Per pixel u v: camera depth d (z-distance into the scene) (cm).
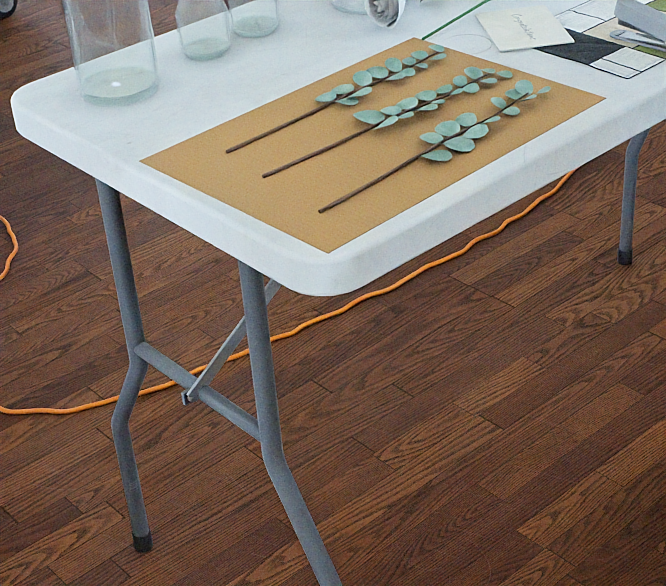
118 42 369.2
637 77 149.3
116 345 240.8
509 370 226.5
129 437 183.2
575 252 257.9
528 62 154.9
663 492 197.9
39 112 151.8
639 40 156.6
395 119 139.9
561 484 200.9
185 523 198.9
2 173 303.9
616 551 188.0
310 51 162.1
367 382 226.2
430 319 241.3
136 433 218.3
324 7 174.8
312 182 132.6
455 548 190.7
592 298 243.7
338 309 246.2
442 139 137.9
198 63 161.2
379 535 194.0
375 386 225.1
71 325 247.5
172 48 165.9
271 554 192.1
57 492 206.9
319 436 214.5
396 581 185.9
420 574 186.7
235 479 206.8
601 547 188.9
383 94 149.6
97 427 220.4
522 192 135.2
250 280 135.1
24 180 300.1
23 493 207.3
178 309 249.8
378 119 143.1
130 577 190.0
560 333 234.9
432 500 199.7
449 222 128.6
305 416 219.3
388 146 138.3
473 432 212.8
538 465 204.9
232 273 259.6
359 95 147.3
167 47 166.3
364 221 125.1
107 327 246.1
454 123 140.0
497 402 219.1
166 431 218.3
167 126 146.3
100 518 201.1
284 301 249.7
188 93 153.7
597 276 250.0
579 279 249.5
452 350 232.6
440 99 146.1
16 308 253.8
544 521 194.2
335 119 144.8
